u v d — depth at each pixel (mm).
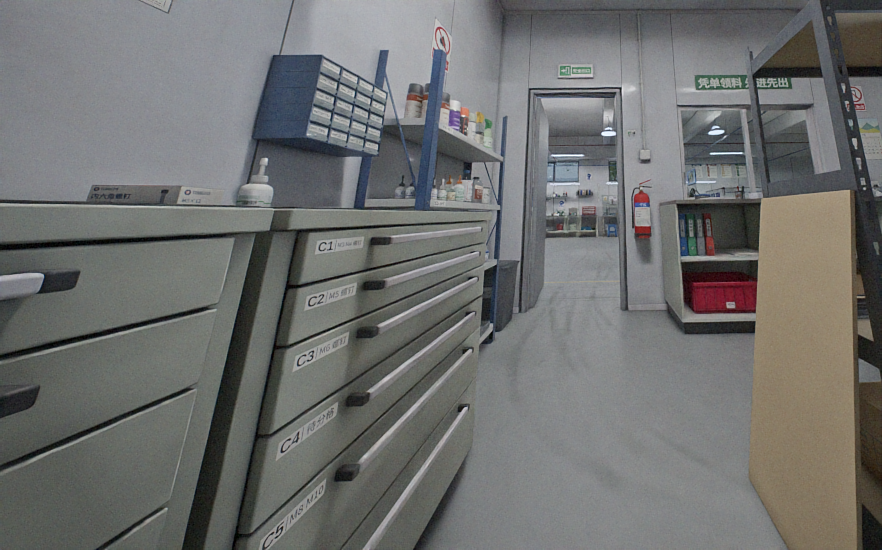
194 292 296
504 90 2806
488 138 1951
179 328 285
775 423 792
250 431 354
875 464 741
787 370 779
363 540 498
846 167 694
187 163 693
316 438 419
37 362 214
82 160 553
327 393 437
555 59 2883
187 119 694
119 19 598
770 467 784
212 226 309
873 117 2788
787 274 841
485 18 2508
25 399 195
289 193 918
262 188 576
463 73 2093
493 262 1885
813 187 806
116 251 249
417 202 1158
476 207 1642
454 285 813
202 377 312
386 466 552
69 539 226
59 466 222
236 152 787
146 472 264
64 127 535
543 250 3218
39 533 214
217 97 749
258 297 365
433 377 707
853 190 672
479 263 979
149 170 635
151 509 266
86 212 234
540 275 2968
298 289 398
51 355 219
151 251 268
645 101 2798
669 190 2617
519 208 2568
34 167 506
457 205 1427
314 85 856
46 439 217
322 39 1034
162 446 274
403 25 1461
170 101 667
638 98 2804
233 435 338
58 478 221
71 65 543
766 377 860
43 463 216
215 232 312
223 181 759
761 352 903
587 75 2822
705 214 2160
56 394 221
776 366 824
